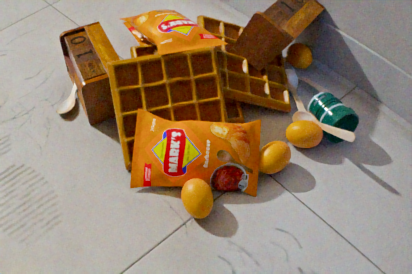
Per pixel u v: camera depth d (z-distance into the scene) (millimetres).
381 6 598
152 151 603
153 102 629
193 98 630
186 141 590
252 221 596
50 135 688
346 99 712
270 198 614
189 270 561
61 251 581
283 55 772
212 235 586
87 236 592
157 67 622
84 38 682
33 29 839
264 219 597
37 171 651
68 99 721
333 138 656
